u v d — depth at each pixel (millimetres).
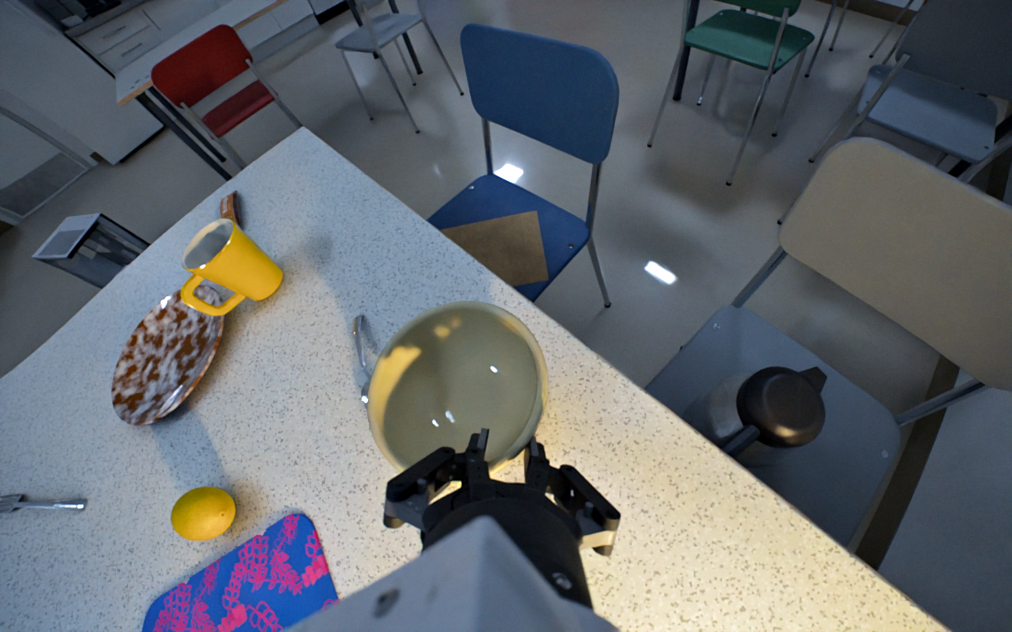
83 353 473
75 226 1404
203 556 301
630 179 1451
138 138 2589
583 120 588
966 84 619
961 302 341
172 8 2292
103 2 2144
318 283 450
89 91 2173
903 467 787
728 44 1079
